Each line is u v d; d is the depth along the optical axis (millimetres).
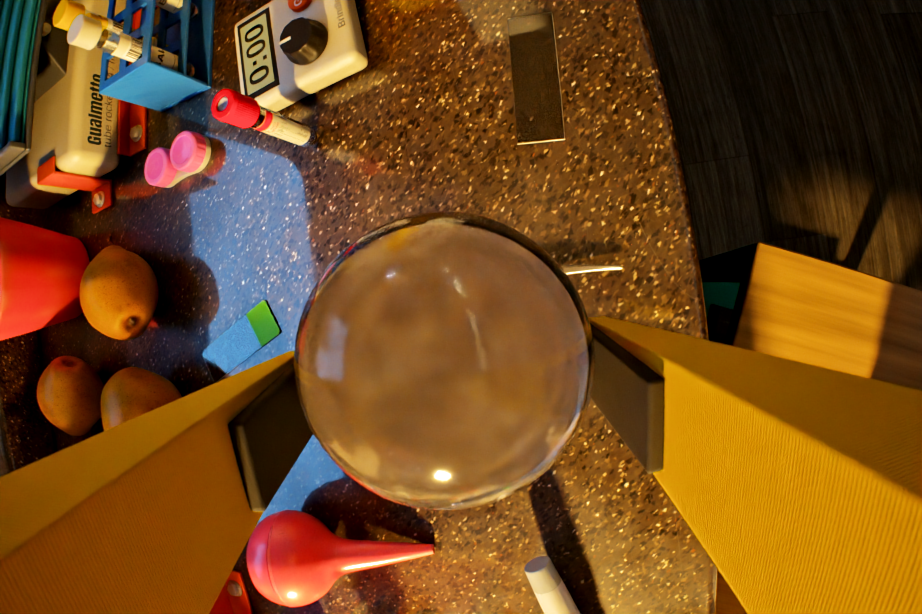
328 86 294
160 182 331
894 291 324
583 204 246
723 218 1007
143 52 273
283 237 309
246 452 52
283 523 272
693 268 229
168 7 300
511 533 265
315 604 316
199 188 335
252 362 322
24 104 277
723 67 984
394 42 278
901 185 851
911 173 839
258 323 317
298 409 70
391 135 281
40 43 281
